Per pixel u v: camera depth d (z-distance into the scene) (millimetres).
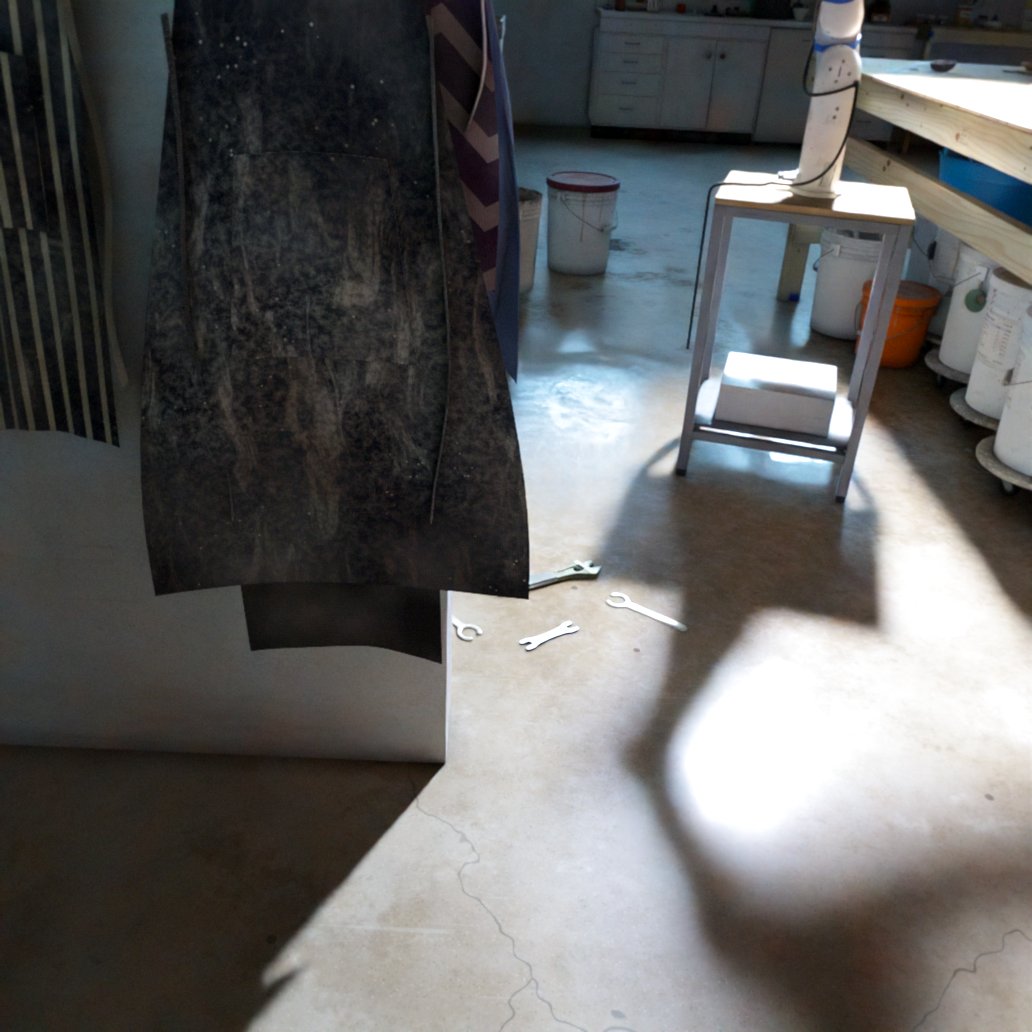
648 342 3435
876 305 2512
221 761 1573
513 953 1292
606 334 3489
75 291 1152
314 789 1529
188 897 1344
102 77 1078
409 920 1329
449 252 1023
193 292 1041
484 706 1719
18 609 1446
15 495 1348
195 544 1195
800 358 3365
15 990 1212
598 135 7502
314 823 1470
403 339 1063
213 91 945
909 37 7056
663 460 2614
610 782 1572
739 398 2448
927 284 3626
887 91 2762
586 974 1270
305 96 946
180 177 980
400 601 1339
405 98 947
